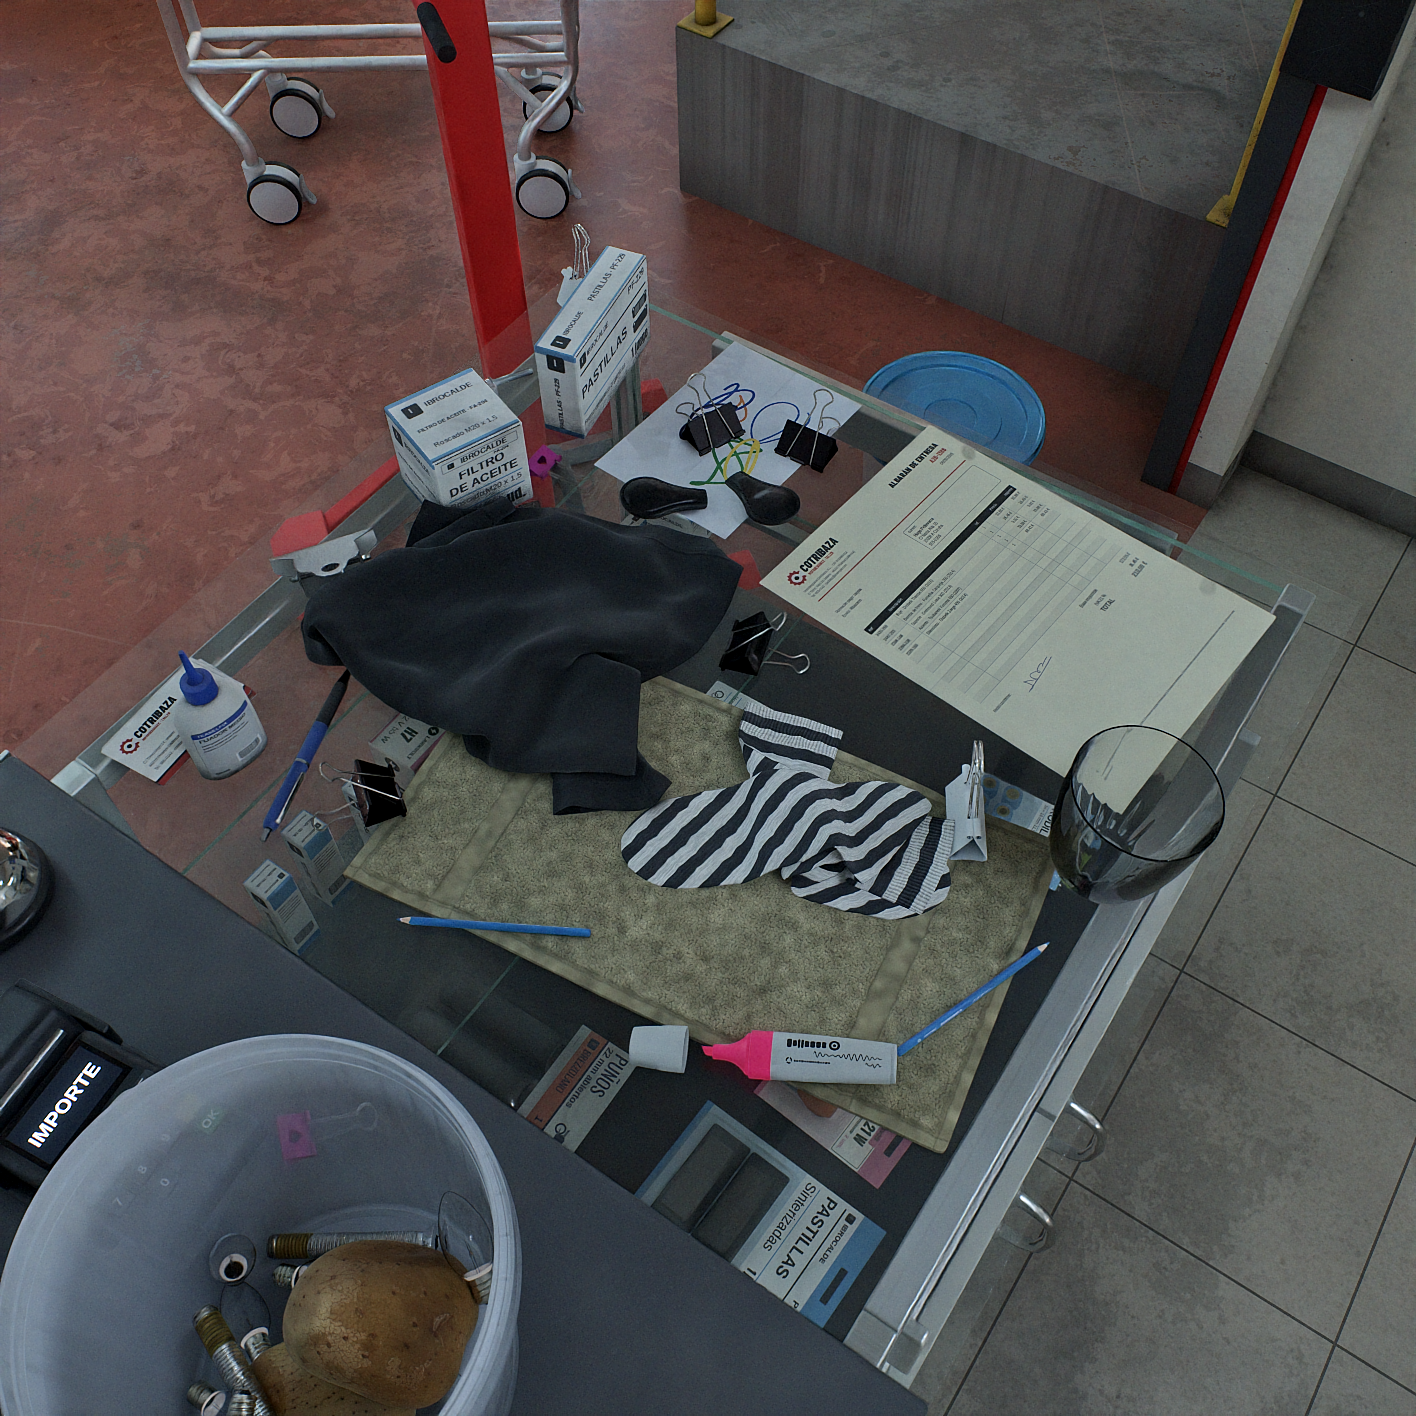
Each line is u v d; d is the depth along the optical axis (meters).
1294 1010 1.824
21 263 2.714
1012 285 2.536
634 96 3.042
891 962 0.827
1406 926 1.893
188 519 2.326
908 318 2.617
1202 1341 1.593
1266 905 1.911
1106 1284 1.629
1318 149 1.819
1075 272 2.439
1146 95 2.439
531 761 0.888
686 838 0.873
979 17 2.587
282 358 2.555
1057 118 2.399
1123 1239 1.658
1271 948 1.874
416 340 2.583
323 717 0.923
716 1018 0.807
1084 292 2.457
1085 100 2.430
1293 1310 1.612
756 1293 0.724
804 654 0.962
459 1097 0.784
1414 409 2.138
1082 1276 1.634
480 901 0.850
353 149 2.930
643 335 1.134
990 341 2.579
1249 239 1.956
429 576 0.980
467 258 1.806
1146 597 0.992
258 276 2.690
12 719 2.093
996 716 0.933
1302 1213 1.675
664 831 0.876
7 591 2.236
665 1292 0.724
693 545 1.016
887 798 0.879
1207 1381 1.569
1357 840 1.970
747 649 0.940
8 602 2.223
